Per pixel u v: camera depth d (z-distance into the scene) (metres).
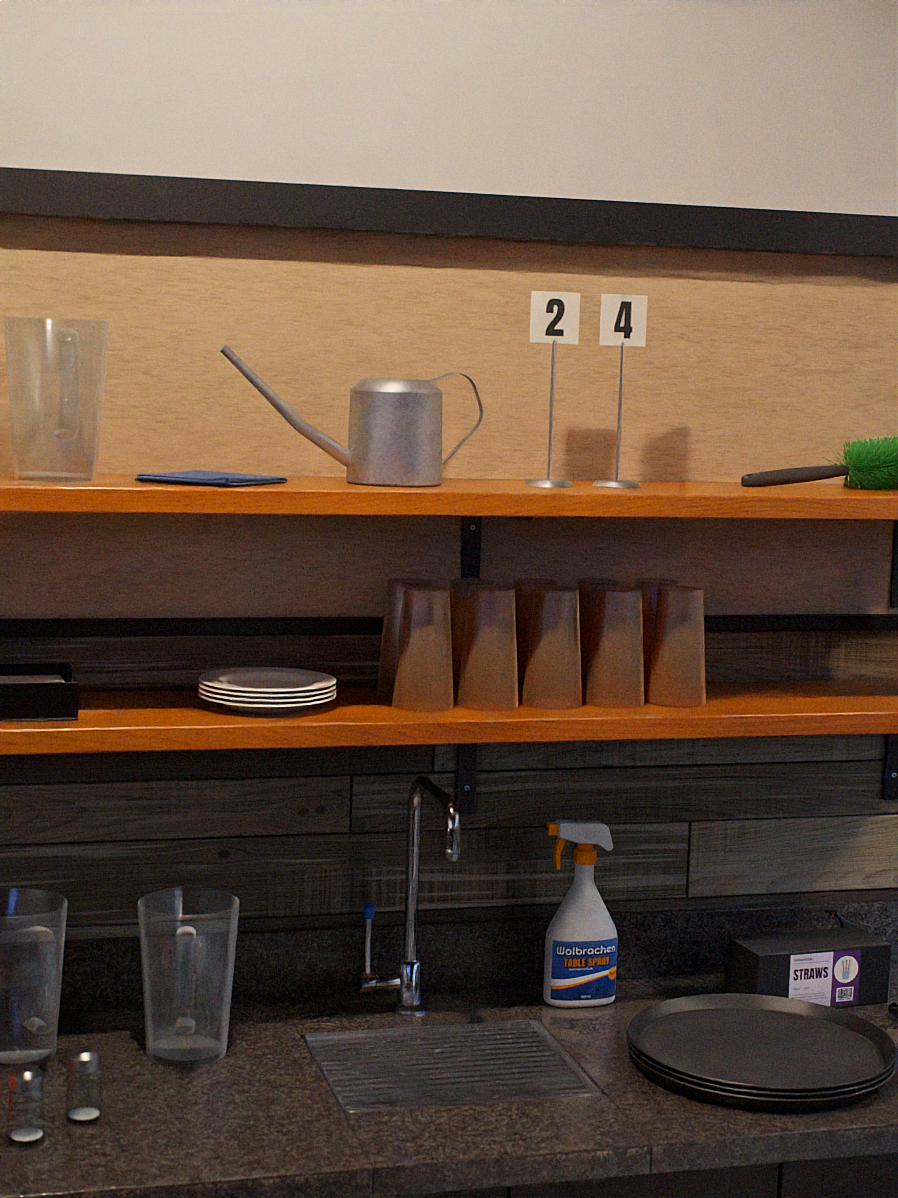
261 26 2.568
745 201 2.780
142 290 2.612
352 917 2.791
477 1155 2.239
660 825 2.902
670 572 2.867
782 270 2.854
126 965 2.690
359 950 2.779
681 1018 2.668
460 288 2.728
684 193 2.754
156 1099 2.376
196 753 2.698
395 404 2.523
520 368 2.766
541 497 2.508
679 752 2.895
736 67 2.751
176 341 2.632
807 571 2.926
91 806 2.672
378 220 2.643
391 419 2.525
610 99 2.708
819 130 2.796
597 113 2.705
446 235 2.675
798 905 2.964
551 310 2.625
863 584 2.954
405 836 2.797
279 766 2.733
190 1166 2.184
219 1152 2.224
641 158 2.731
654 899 2.919
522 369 2.767
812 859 2.975
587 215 2.721
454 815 2.495
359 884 2.788
